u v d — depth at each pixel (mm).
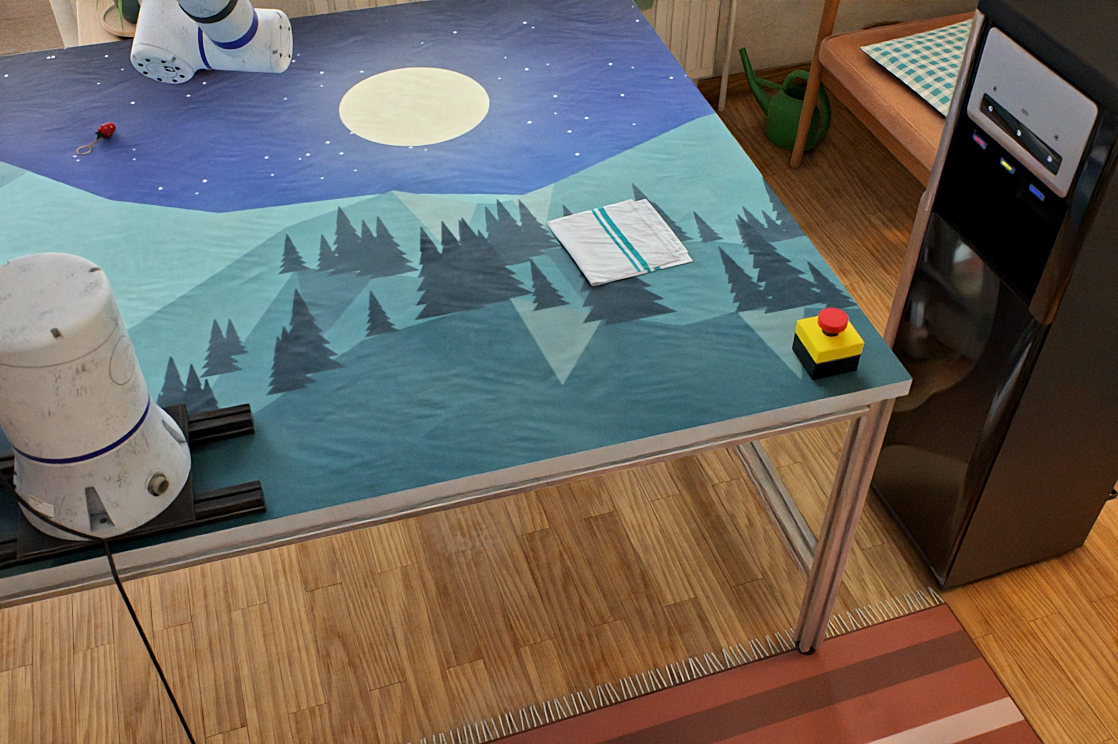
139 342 1593
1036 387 1749
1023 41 1543
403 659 2031
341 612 2103
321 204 1830
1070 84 1477
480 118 2017
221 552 1398
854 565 2179
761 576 2161
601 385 1532
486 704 1967
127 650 2045
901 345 2031
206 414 1450
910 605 2114
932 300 1904
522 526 2247
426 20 2282
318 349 1583
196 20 1689
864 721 1938
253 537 1379
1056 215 1794
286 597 2127
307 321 1625
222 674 2009
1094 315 1668
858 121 3324
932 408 1981
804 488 2318
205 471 1421
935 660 2023
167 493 1327
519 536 2230
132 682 1998
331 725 1939
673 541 2221
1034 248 1773
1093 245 1553
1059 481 1980
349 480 1411
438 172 1895
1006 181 1840
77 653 2040
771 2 3259
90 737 1923
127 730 1932
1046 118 1533
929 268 1890
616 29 2255
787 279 1693
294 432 1469
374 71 2136
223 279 1693
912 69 2631
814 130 3165
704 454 2385
